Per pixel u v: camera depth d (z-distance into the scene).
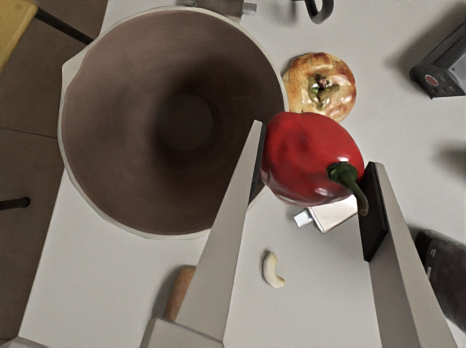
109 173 0.285
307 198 0.159
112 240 0.420
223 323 0.092
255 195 0.249
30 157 1.127
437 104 0.460
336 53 0.467
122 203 0.264
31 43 1.189
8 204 1.005
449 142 0.452
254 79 0.297
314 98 0.435
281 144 0.158
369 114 0.455
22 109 1.151
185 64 0.360
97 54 0.275
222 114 0.399
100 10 1.216
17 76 1.169
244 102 0.331
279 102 0.265
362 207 0.130
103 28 0.462
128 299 0.410
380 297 0.123
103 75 0.298
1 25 0.730
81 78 0.273
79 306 0.407
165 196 0.299
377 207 0.138
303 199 0.160
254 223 0.428
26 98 1.158
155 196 0.295
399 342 0.109
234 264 0.105
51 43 1.191
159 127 0.432
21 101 1.156
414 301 0.110
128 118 0.358
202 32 0.295
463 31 0.430
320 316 0.414
